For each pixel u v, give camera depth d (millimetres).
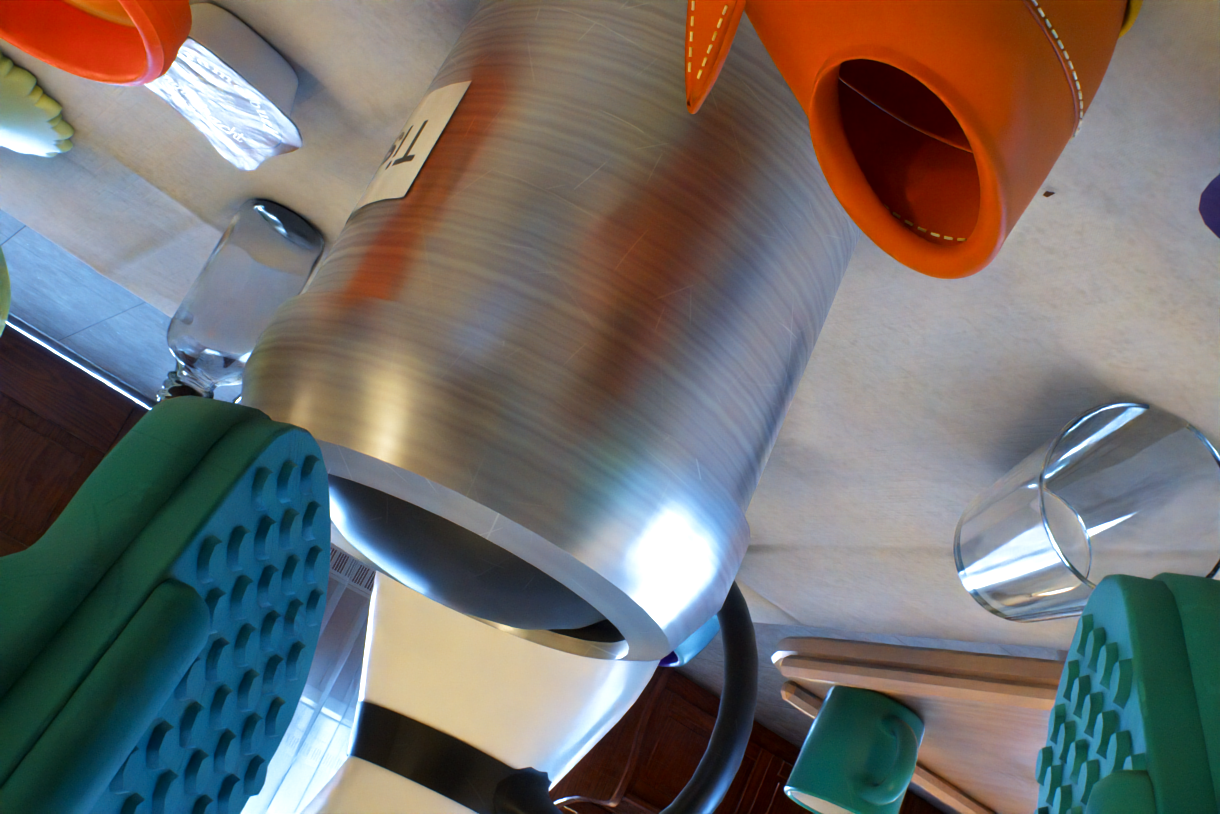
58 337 4461
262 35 493
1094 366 454
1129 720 89
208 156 607
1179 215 370
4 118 634
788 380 364
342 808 561
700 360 333
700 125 342
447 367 311
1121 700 91
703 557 334
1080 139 361
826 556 727
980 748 871
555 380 312
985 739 847
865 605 770
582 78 343
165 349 4045
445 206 335
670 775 4866
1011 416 507
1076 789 101
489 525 314
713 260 337
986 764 899
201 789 100
